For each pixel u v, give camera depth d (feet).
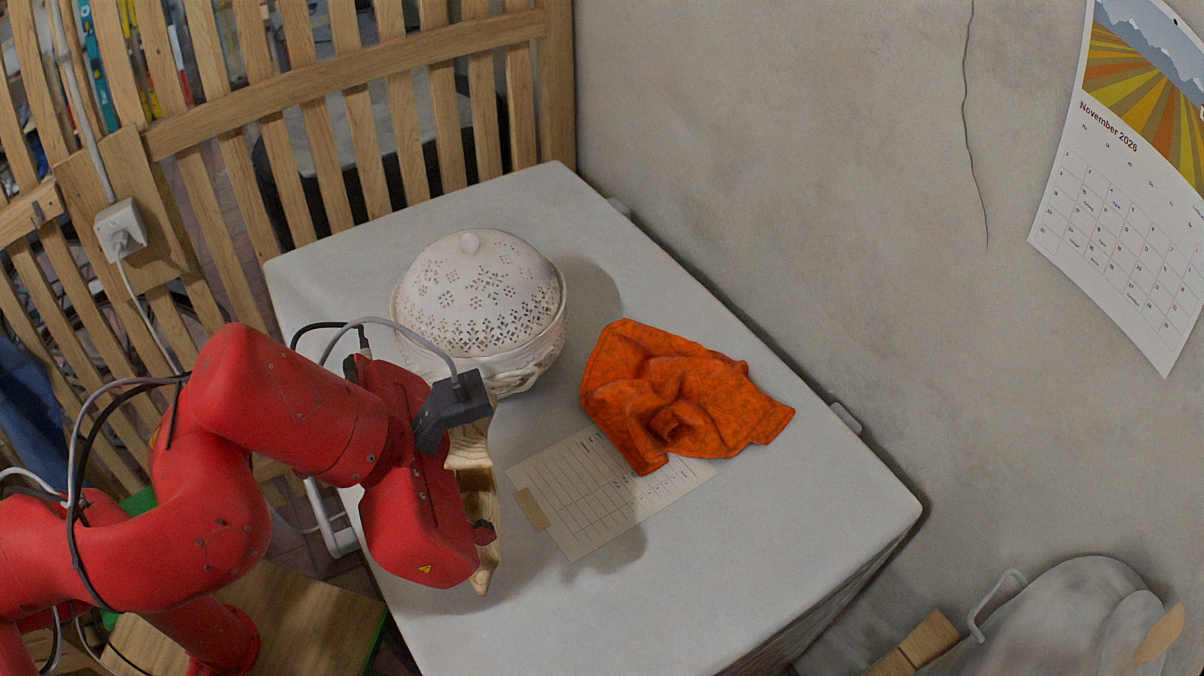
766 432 2.639
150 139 3.021
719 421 2.629
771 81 2.715
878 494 2.386
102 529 0.976
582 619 2.124
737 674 2.355
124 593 0.992
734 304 3.704
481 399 1.522
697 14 2.938
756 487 2.468
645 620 2.107
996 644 1.384
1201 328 1.064
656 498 2.463
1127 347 1.450
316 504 2.529
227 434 1.254
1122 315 1.432
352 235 3.754
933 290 2.308
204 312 3.992
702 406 2.673
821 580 2.150
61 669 3.101
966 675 1.450
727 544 2.300
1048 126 1.527
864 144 2.370
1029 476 2.037
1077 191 1.484
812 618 2.421
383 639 2.927
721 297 3.806
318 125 3.653
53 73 10.307
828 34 2.272
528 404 2.821
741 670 2.323
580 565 2.277
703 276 3.878
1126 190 1.274
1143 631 0.957
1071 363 1.741
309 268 3.555
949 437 2.453
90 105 2.732
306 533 5.438
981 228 1.968
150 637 2.498
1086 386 1.688
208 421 1.215
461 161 4.345
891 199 2.352
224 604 2.655
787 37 2.505
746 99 2.931
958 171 1.976
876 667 2.526
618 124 4.035
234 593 2.736
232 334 1.250
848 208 2.607
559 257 3.517
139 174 3.055
